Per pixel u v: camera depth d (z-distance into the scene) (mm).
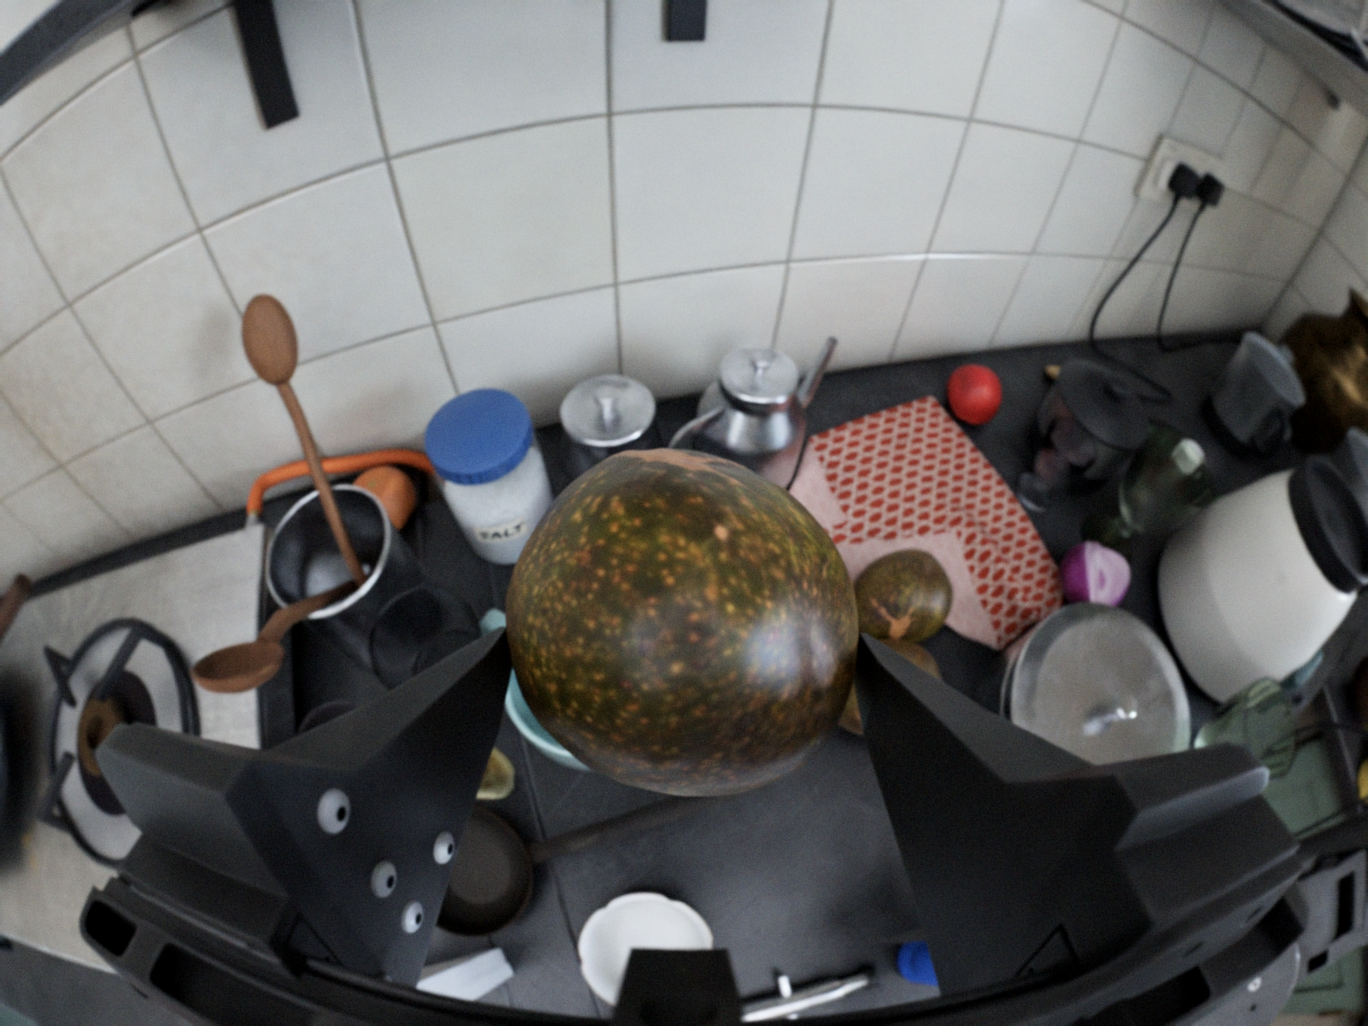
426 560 496
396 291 397
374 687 433
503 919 335
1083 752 355
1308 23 140
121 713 293
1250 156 443
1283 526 344
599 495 108
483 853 370
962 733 82
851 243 491
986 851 70
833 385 627
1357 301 500
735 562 96
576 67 300
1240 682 397
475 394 426
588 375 540
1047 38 323
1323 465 343
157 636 326
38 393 281
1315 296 668
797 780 418
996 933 64
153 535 483
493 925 330
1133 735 359
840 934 355
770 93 350
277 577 357
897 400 622
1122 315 689
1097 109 390
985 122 399
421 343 446
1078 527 549
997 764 73
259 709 335
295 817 53
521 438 406
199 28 167
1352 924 106
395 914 71
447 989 225
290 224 314
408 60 257
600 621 93
